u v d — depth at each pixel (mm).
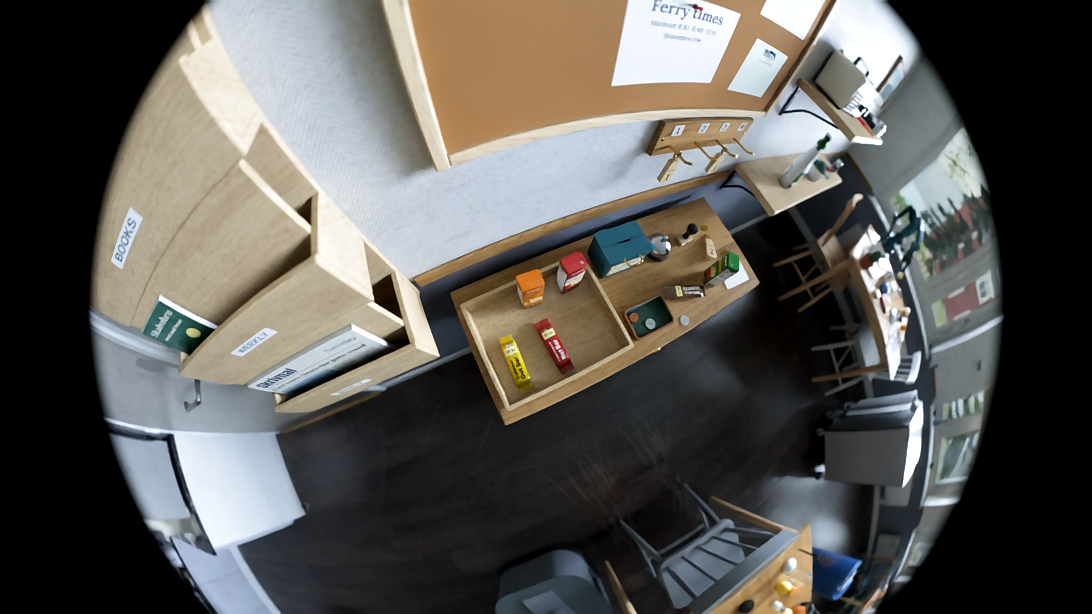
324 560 871
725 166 673
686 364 1414
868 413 856
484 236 534
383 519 1057
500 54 203
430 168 321
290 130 161
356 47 132
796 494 1147
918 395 712
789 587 350
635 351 614
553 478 1210
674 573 626
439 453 1212
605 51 234
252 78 83
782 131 562
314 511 994
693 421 1320
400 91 202
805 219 1724
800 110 397
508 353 570
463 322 613
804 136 636
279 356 298
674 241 710
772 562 463
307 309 256
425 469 1179
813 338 1509
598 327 619
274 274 229
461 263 567
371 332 399
